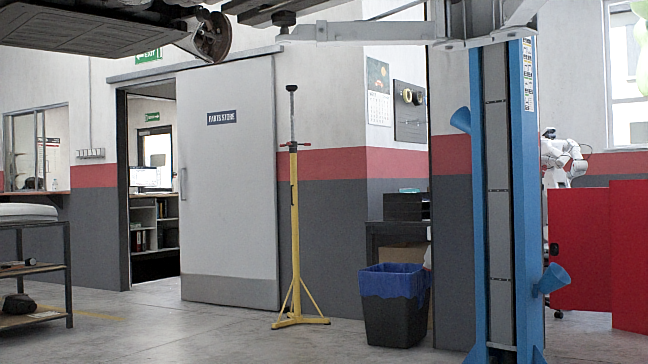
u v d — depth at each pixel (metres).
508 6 2.574
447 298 3.613
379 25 2.929
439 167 3.635
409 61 5.136
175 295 5.742
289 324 4.354
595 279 4.070
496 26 2.889
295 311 4.420
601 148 6.682
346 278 4.558
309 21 4.724
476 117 3.037
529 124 2.922
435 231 3.652
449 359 3.422
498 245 2.969
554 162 5.613
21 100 6.970
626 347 3.521
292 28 4.815
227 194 5.140
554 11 6.944
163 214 9.177
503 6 2.672
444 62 3.611
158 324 4.508
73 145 6.412
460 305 3.568
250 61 4.990
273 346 3.814
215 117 5.208
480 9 2.949
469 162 3.532
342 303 4.579
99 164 6.168
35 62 6.807
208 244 5.266
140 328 4.386
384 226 4.228
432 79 3.654
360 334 4.066
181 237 5.449
